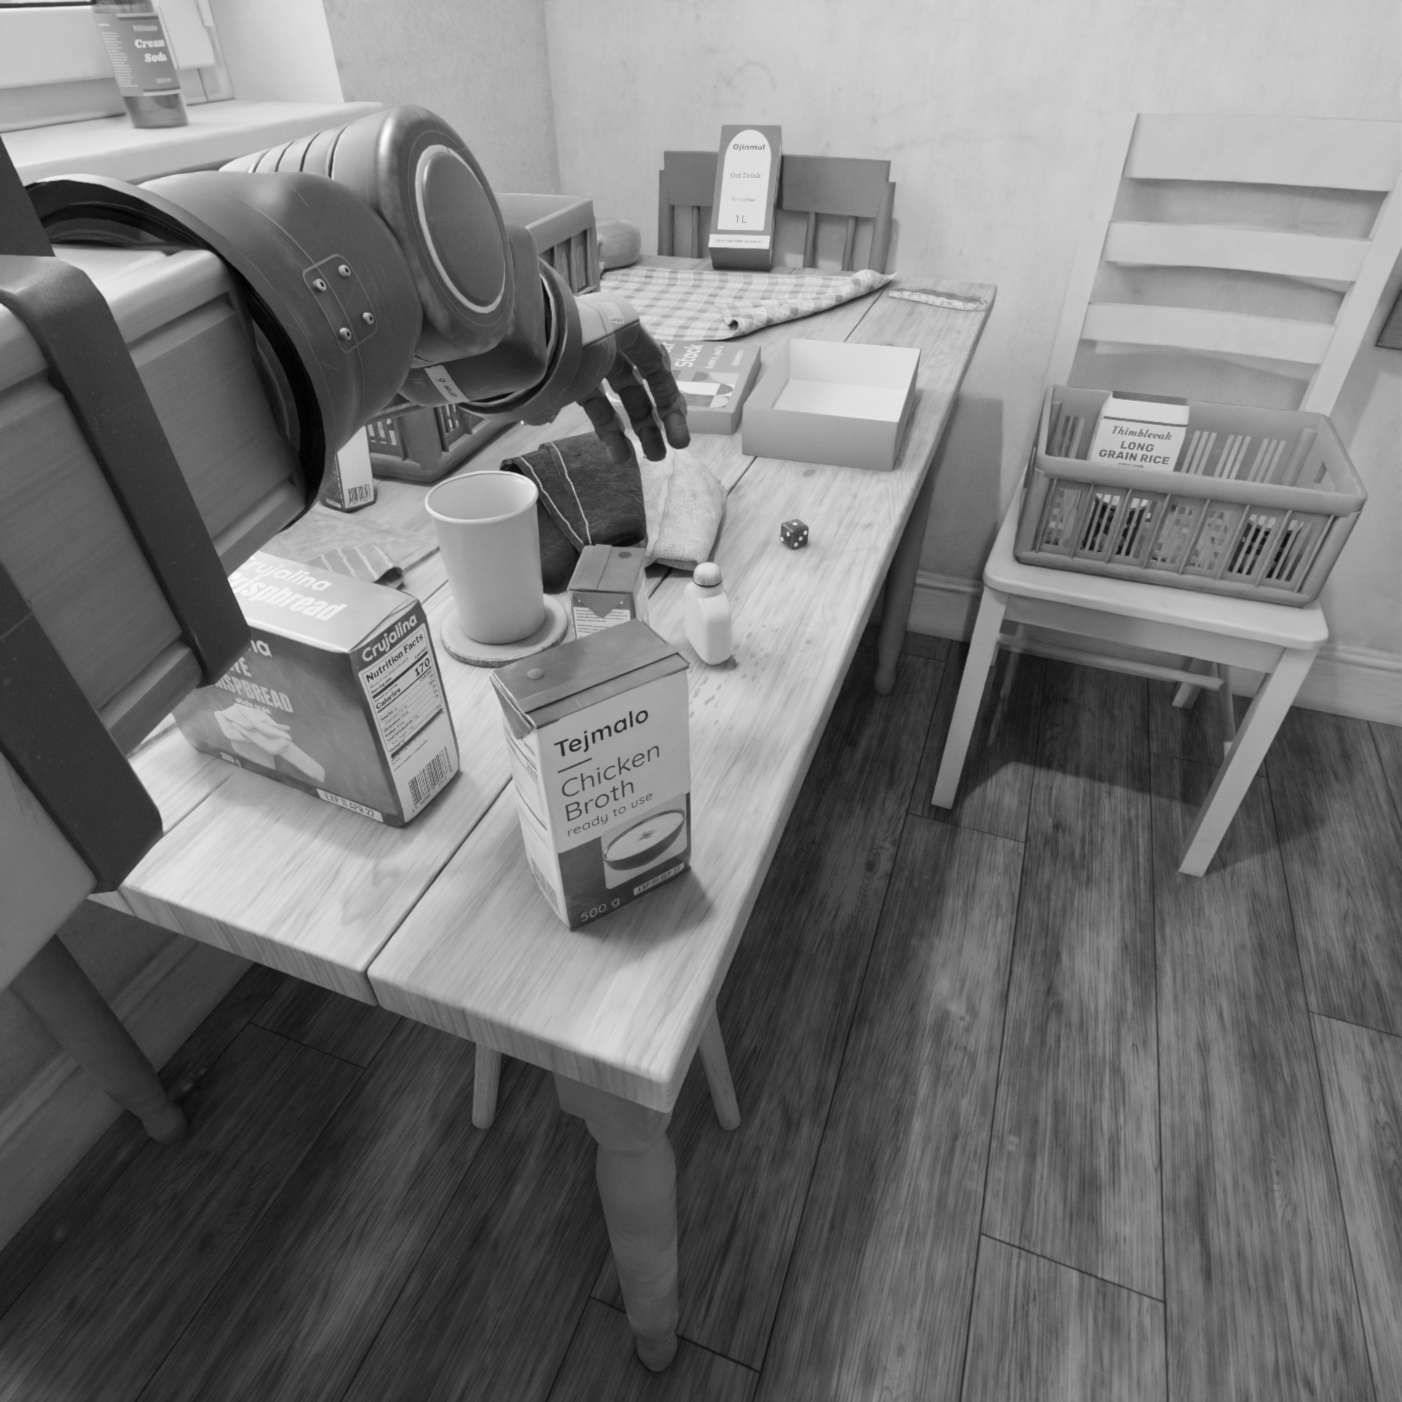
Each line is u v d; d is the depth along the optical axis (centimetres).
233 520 19.4
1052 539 121.1
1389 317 128.8
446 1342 92.3
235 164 26.3
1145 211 133.9
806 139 143.9
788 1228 100.4
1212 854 135.5
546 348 32.7
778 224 153.1
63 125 96.6
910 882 138.5
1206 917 132.9
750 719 55.4
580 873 40.9
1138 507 114.7
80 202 18.6
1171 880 138.3
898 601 159.7
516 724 36.2
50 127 95.3
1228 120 120.1
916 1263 97.6
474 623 59.6
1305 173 120.1
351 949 42.5
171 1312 94.6
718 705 56.5
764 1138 108.2
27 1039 98.5
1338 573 155.0
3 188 15.4
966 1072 114.5
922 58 132.3
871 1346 91.7
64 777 13.9
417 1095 112.7
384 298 23.0
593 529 65.3
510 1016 39.7
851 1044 117.6
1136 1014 120.6
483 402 35.1
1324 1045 116.9
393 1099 112.3
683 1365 90.6
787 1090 112.8
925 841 145.0
